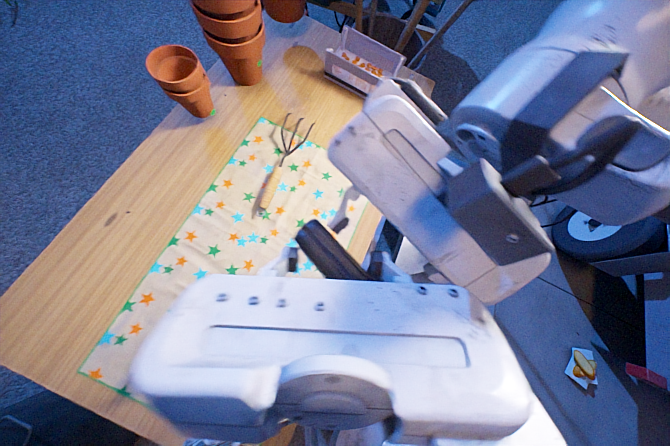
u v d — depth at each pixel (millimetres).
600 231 1275
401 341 114
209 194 525
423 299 136
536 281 1424
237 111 601
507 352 109
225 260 490
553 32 135
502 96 135
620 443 1223
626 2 114
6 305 414
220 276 148
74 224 468
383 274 184
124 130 1302
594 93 113
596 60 110
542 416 97
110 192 496
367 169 169
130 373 412
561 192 133
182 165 537
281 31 704
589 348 1350
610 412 1262
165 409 89
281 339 113
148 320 440
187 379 86
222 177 541
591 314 1416
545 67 126
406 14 1731
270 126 602
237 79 604
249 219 524
